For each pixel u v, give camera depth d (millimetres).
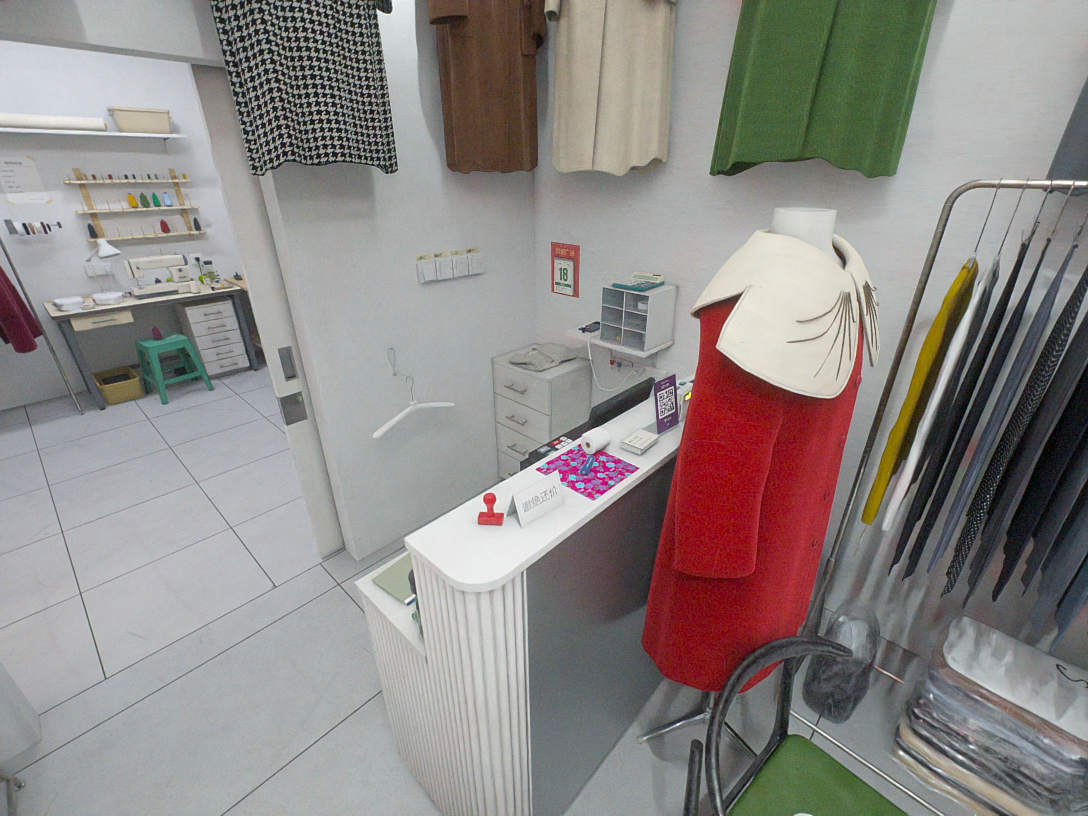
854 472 1886
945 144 1426
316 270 1853
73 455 3262
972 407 1096
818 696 1711
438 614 960
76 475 3055
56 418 3730
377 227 1975
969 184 1142
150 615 2114
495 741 1050
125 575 2318
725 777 1559
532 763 1186
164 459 3218
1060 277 986
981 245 1443
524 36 1998
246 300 4850
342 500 2258
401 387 2283
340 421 2108
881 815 1114
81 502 2813
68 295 3932
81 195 3822
